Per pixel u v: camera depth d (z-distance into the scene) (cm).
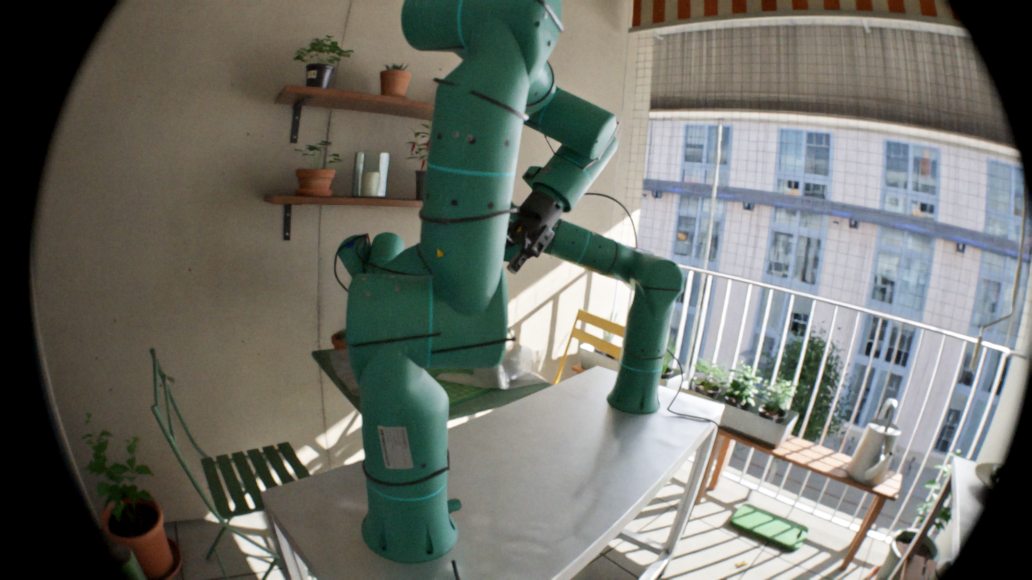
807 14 139.8
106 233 90.3
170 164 102.2
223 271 122.5
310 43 123.4
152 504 96.1
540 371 230.6
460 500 74.4
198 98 103.0
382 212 158.0
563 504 76.4
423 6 44.0
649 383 117.8
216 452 127.2
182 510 116.8
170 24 87.1
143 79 87.1
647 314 114.3
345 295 154.9
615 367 220.9
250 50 110.1
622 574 138.9
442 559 58.5
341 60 132.7
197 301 117.5
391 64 145.4
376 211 156.3
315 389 152.7
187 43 94.0
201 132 107.1
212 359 123.8
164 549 88.9
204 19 95.0
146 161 95.9
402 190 161.3
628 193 247.9
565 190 84.6
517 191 196.8
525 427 105.4
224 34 101.9
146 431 106.8
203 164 110.3
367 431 55.1
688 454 102.9
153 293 105.8
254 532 127.3
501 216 51.1
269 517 64.0
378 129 149.2
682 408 122.3
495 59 43.8
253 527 129.7
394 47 144.1
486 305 54.4
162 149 99.0
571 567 60.8
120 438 98.9
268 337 137.4
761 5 157.0
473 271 51.4
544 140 200.5
